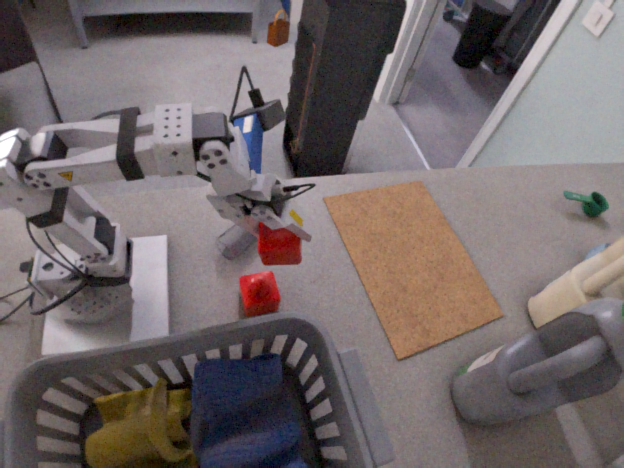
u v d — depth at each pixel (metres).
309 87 1.373
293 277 0.520
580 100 1.042
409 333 0.502
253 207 0.338
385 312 0.513
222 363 0.359
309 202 0.602
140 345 0.297
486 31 2.620
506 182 0.738
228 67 2.285
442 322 0.521
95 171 0.243
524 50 2.724
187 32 2.460
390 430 0.426
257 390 0.374
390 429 0.427
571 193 0.712
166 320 0.436
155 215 0.532
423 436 0.428
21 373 0.260
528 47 2.707
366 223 0.597
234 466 0.320
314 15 1.199
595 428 0.467
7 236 0.462
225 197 0.327
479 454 0.425
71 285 0.381
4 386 0.360
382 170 1.997
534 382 0.326
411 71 2.192
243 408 0.384
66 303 0.405
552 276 0.617
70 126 0.253
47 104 1.823
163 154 0.245
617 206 0.790
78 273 0.352
